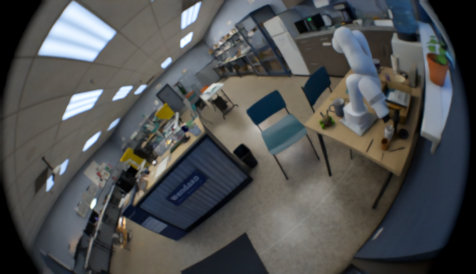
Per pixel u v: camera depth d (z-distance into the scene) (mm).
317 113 913
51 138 1075
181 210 1689
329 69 2033
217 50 7120
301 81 2759
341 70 1808
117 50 1647
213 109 5125
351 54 353
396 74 542
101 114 3255
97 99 2311
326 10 1501
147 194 1419
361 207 835
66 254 1171
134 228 3003
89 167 4570
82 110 1871
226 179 1743
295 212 1241
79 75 1119
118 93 3478
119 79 2757
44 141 871
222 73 8062
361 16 1046
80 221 2577
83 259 1649
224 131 3375
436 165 87
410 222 113
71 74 920
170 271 1459
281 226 1226
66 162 2175
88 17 540
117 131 7437
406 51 402
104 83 2127
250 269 1046
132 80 3805
